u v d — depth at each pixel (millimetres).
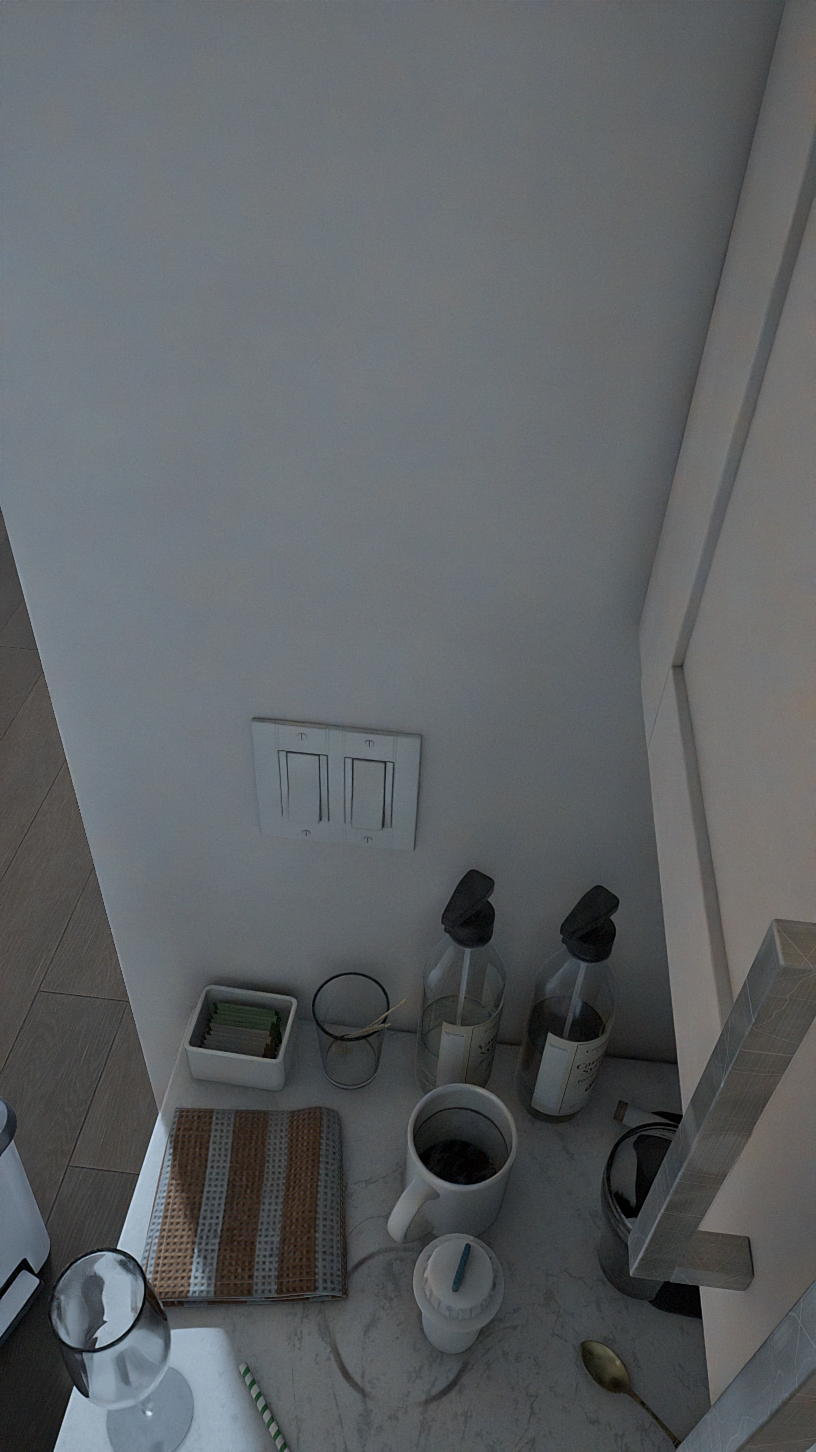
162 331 511
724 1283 278
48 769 2422
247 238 477
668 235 457
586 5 404
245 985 898
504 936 811
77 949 2044
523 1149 837
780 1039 198
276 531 582
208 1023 862
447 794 710
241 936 849
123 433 551
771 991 188
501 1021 892
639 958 811
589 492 545
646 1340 734
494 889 773
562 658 621
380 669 642
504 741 671
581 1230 790
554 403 514
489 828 729
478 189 453
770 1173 270
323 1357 718
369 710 666
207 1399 696
